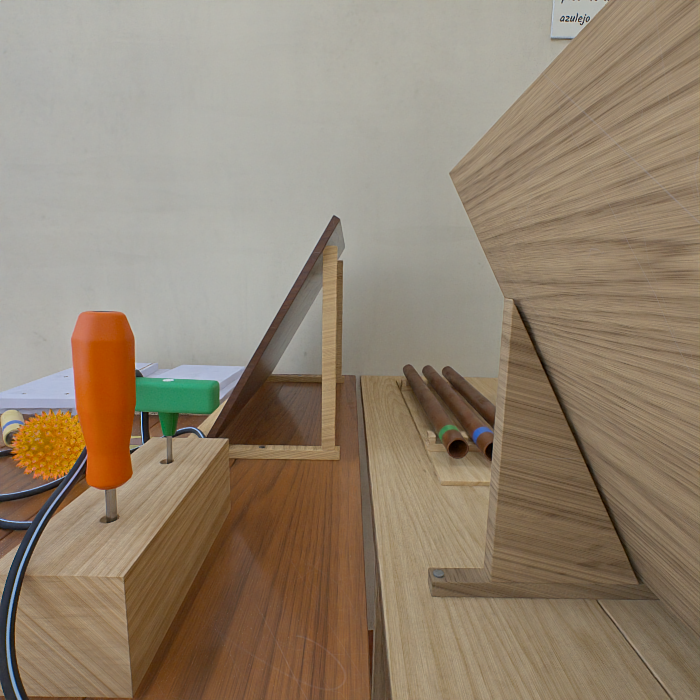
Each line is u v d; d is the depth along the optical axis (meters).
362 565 0.338
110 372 0.244
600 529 0.297
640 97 0.112
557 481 0.291
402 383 0.842
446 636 0.272
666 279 0.136
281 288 0.980
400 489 0.461
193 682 0.238
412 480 0.482
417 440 0.602
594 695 0.235
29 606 0.220
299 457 0.531
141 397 0.335
